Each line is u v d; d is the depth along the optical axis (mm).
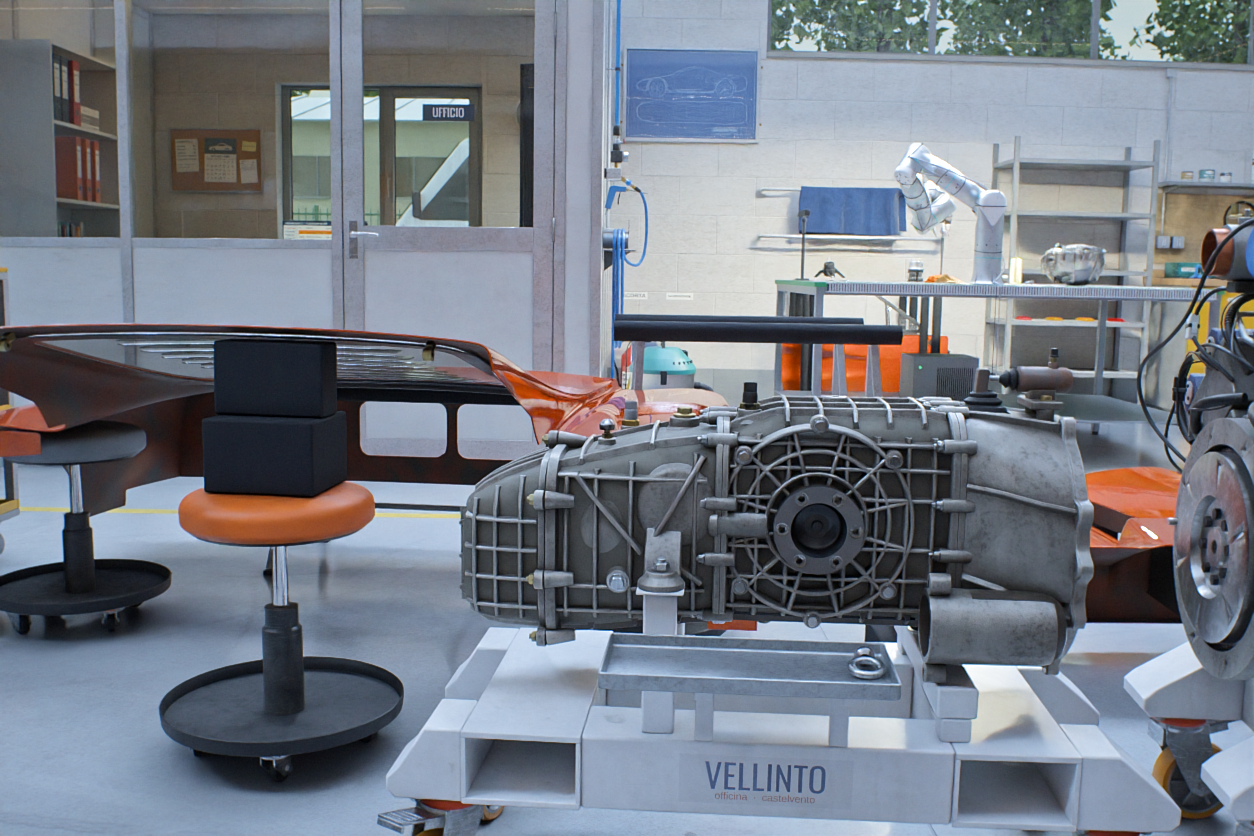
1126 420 5385
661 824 1857
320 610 2993
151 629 2806
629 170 7520
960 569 1506
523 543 1574
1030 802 1506
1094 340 7679
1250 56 7585
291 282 4937
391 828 1469
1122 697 2441
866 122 7489
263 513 1908
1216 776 1529
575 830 1833
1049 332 7671
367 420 5019
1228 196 7544
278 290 4941
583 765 1488
